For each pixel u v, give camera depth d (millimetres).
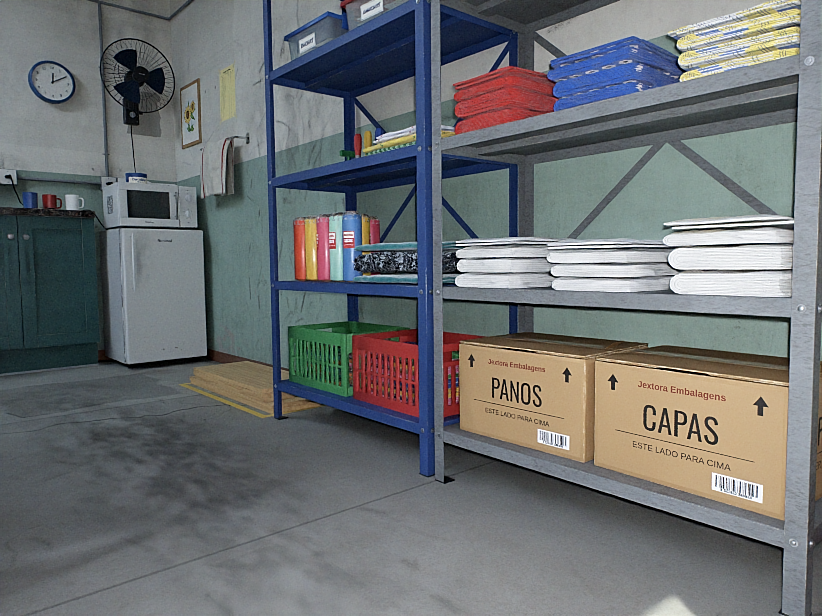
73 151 3843
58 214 3542
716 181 1505
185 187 3802
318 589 1157
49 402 2778
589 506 1532
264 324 3374
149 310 3633
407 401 1960
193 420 2426
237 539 1371
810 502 1023
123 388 3076
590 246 1336
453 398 1864
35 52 3686
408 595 1132
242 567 1244
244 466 1866
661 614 1062
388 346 1938
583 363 1397
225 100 3595
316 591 1150
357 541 1355
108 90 3757
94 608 1102
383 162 1831
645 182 1645
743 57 1108
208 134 3808
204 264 3968
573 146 1768
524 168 1919
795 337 1018
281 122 3111
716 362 1286
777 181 1402
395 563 1254
